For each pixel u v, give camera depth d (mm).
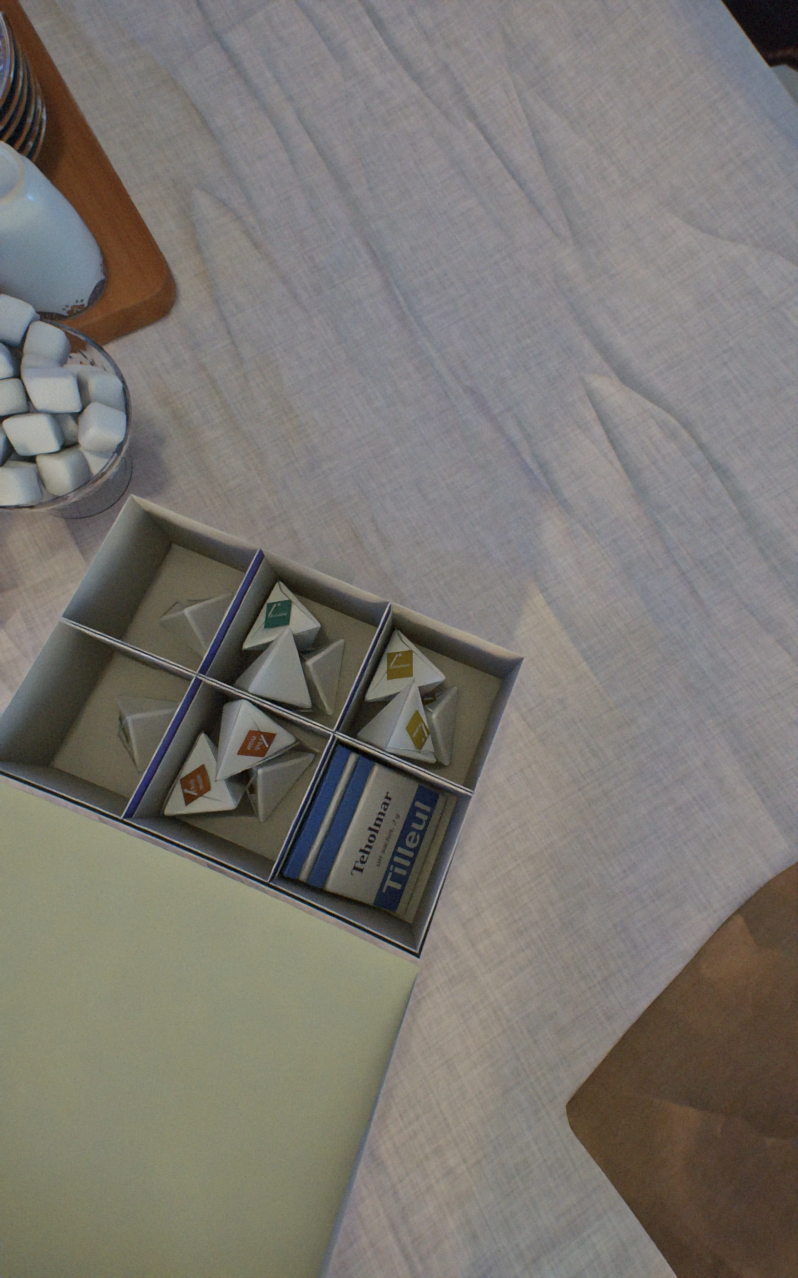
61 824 317
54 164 457
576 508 432
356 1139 290
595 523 430
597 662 409
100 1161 288
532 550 425
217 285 465
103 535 425
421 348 457
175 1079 294
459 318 462
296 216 478
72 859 313
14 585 417
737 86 471
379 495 433
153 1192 286
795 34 570
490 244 474
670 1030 363
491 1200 350
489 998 368
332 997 301
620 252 466
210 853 321
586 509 432
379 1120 356
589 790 392
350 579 363
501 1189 351
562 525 429
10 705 332
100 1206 285
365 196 482
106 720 396
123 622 402
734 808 391
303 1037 298
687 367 449
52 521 426
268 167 486
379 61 504
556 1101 359
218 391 448
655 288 459
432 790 376
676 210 465
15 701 335
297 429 443
